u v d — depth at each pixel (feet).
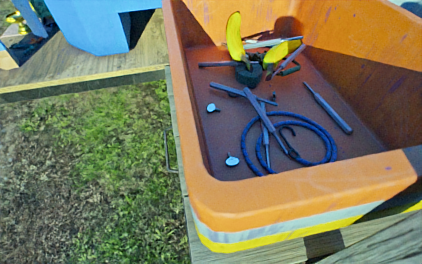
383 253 0.650
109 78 2.450
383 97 1.269
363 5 1.338
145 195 3.451
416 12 2.209
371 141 1.316
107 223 3.176
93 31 2.287
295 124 1.417
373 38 1.296
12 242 3.063
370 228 1.261
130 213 3.273
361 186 0.519
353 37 1.431
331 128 1.394
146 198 3.398
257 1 1.916
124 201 3.388
